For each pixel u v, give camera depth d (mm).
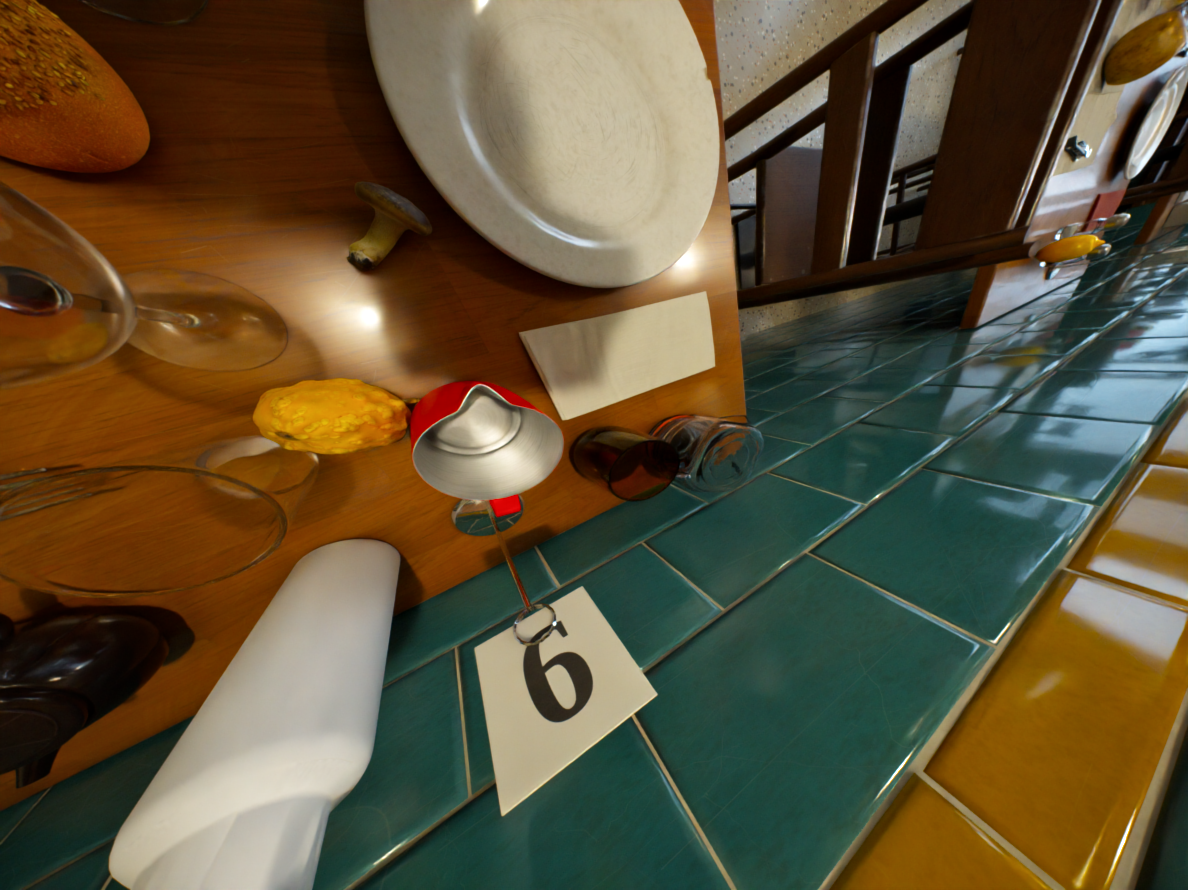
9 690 144
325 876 147
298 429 149
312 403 149
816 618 203
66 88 112
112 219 142
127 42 129
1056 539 215
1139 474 248
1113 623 166
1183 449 261
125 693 173
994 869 110
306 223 170
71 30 114
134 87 133
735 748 155
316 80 154
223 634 226
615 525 343
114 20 126
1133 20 508
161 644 193
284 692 128
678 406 354
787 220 691
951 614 188
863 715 155
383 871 144
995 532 231
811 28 1014
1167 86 635
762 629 205
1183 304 554
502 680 141
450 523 277
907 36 1204
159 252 152
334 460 218
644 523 335
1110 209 799
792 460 381
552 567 306
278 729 116
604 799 149
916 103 1359
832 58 404
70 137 119
